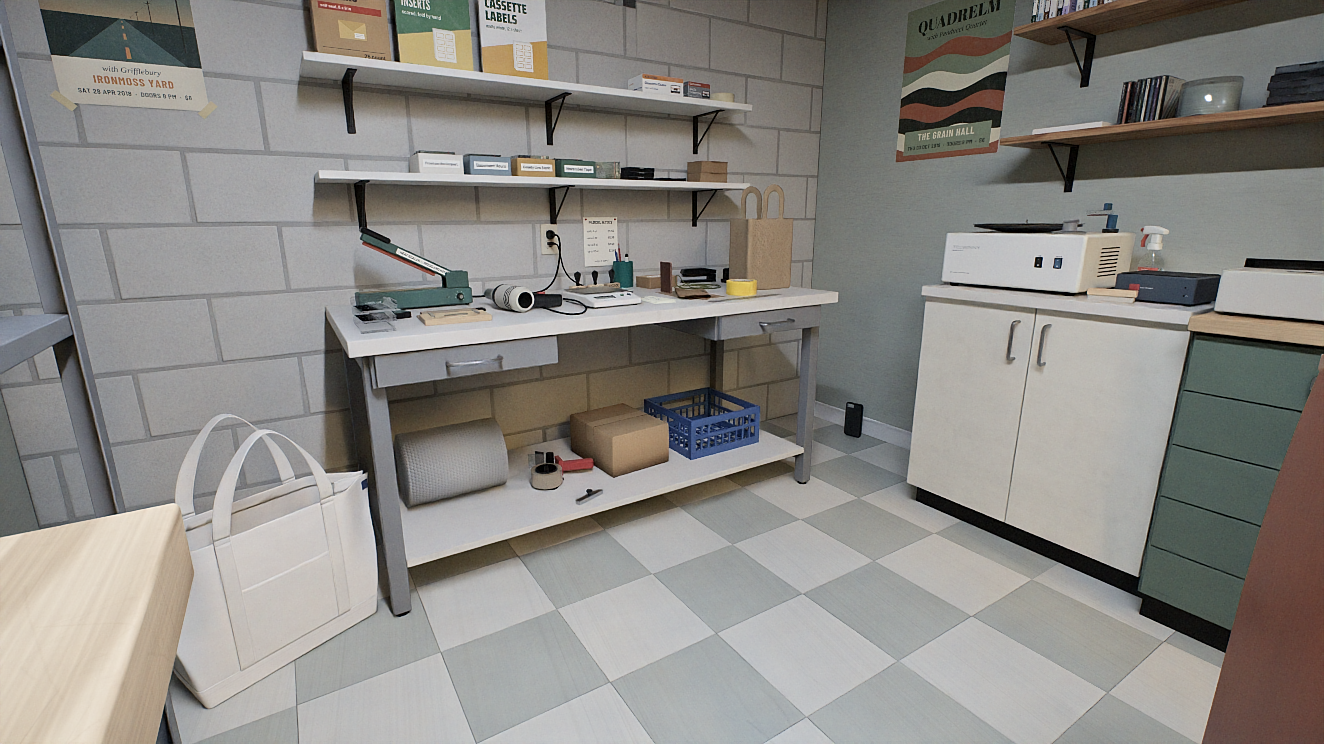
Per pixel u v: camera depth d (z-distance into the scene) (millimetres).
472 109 2007
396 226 1956
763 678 1344
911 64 2414
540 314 1674
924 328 1982
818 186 2907
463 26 1833
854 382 2877
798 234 2911
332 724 1231
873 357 2763
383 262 1956
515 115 2086
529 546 1897
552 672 1367
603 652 1429
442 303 1832
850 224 2775
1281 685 520
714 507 2143
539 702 1283
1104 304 1516
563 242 2275
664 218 2491
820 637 1474
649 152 2391
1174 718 1228
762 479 2371
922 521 2032
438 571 1766
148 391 1699
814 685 1323
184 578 248
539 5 1933
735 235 2198
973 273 1855
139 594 196
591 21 2161
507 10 1887
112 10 1506
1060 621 1525
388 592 1668
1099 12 1670
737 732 1203
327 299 1891
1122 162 1864
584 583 1701
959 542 1899
